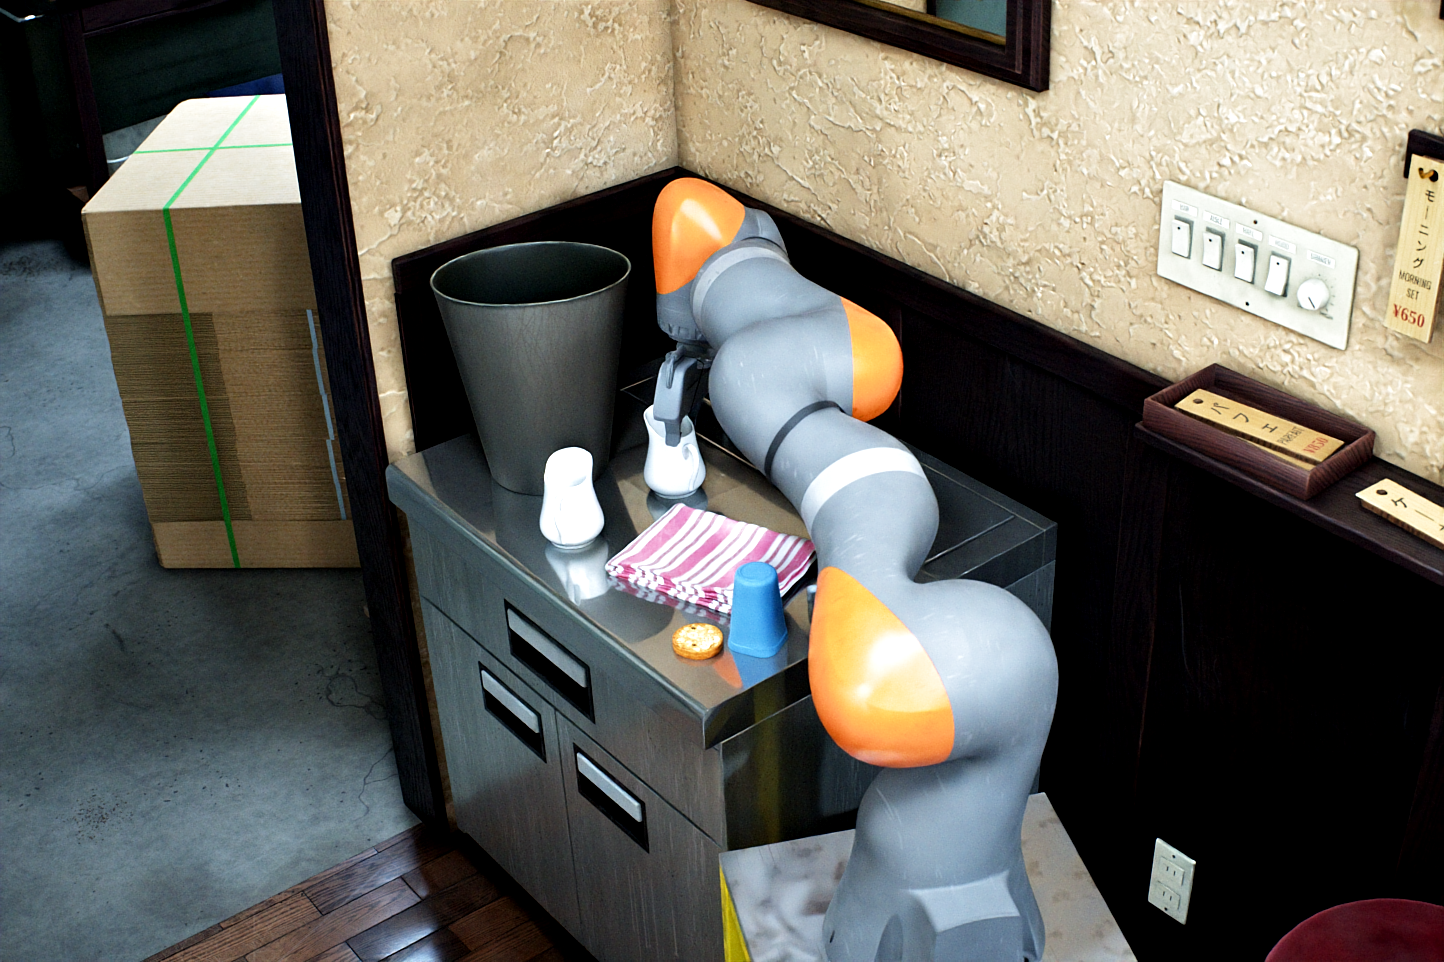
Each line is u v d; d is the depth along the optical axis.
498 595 2.426
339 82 2.367
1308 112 1.828
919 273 2.410
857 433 1.848
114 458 4.222
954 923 1.718
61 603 3.687
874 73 2.358
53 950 2.801
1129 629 2.324
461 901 2.894
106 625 3.612
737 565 2.264
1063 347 2.227
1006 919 1.726
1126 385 2.161
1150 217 2.061
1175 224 2.011
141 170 3.552
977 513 2.366
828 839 2.049
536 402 2.367
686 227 2.257
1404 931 1.806
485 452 2.470
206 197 3.396
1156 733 2.354
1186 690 2.279
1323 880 2.189
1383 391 1.876
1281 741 2.170
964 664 1.643
